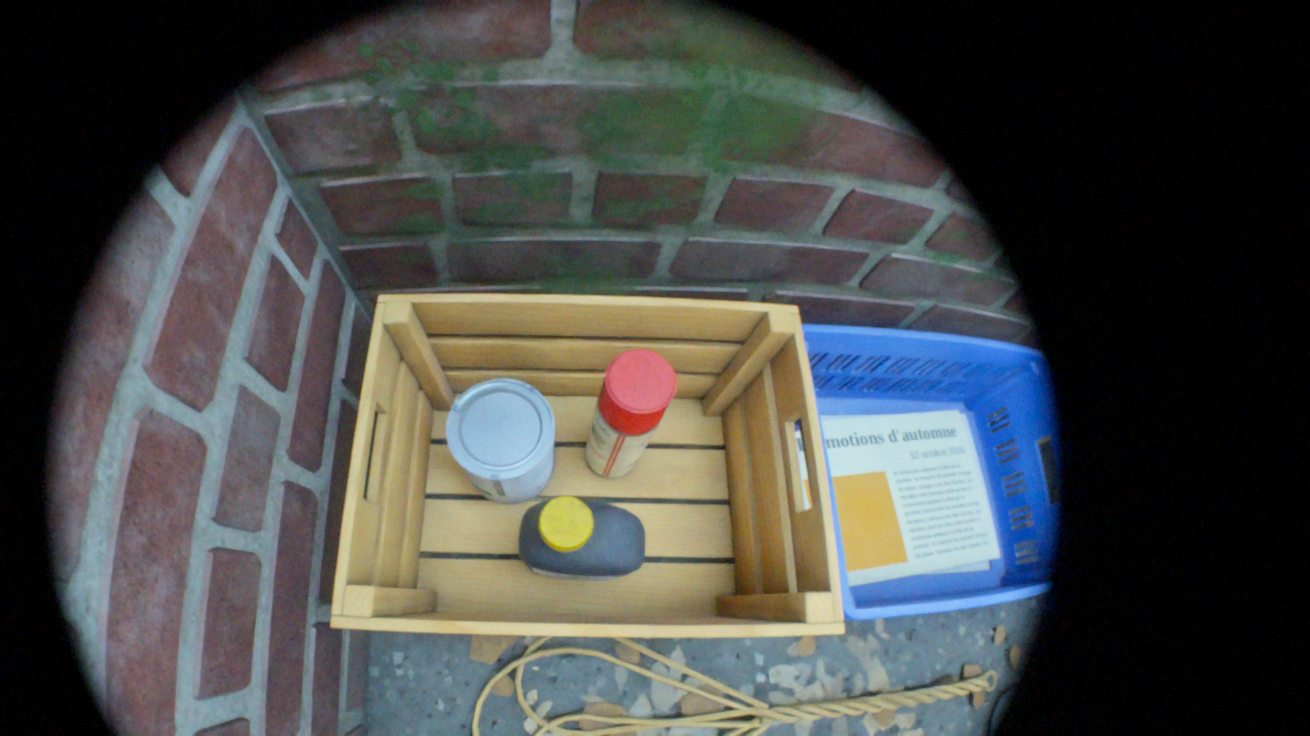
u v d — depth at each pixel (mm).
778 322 395
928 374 517
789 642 522
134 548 200
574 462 566
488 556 550
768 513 445
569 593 523
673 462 566
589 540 342
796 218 381
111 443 190
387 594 360
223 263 264
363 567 367
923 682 506
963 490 520
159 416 218
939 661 512
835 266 439
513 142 315
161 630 214
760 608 406
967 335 542
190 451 243
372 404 380
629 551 372
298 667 355
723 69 257
